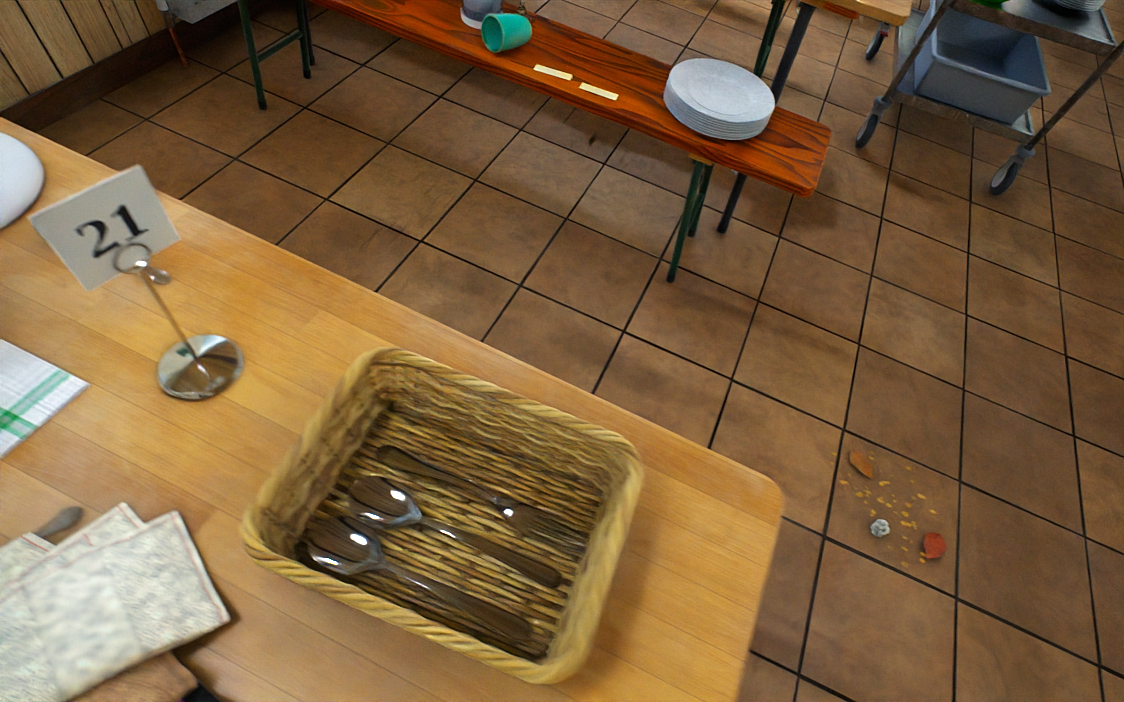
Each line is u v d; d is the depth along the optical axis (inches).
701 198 67.44
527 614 18.77
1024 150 83.53
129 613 16.21
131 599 16.56
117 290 23.13
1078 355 72.14
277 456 20.46
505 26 54.05
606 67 58.13
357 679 17.18
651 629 19.20
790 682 46.21
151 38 73.07
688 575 20.38
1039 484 60.51
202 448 20.21
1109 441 65.23
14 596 16.32
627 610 19.42
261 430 20.89
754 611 20.03
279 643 17.38
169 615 16.58
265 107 73.86
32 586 16.54
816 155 55.30
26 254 23.41
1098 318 76.56
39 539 17.50
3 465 18.96
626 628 19.10
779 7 86.15
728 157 53.07
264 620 17.65
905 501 56.95
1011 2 76.04
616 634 18.96
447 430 22.01
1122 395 69.48
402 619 15.63
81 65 67.43
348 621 17.98
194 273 24.13
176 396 20.98
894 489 57.51
